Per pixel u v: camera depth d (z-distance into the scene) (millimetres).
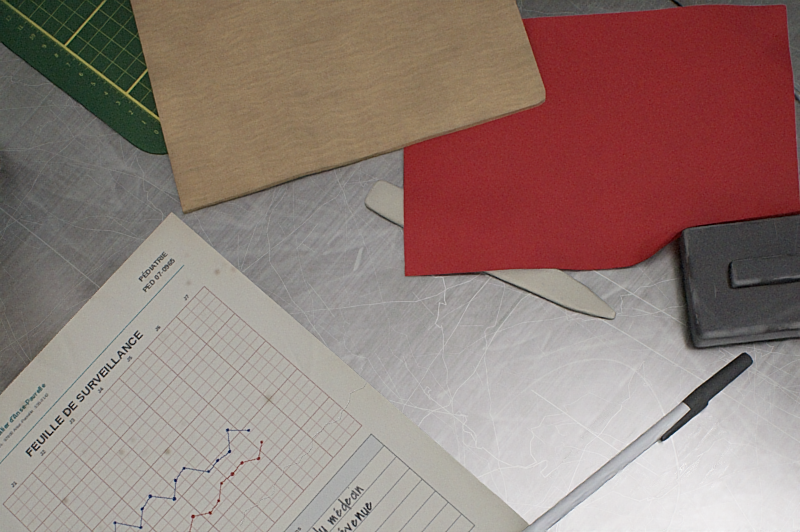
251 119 728
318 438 687
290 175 717
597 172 704
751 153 696
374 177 719
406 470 678
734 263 653
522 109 715
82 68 753
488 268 693
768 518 651
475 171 712
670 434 661
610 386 676
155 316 714
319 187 722
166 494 690
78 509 693
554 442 673
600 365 680
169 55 744
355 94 727
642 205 697
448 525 668
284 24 739
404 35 731
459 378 687
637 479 664
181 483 690
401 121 719
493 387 684
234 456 691
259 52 735
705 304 659
